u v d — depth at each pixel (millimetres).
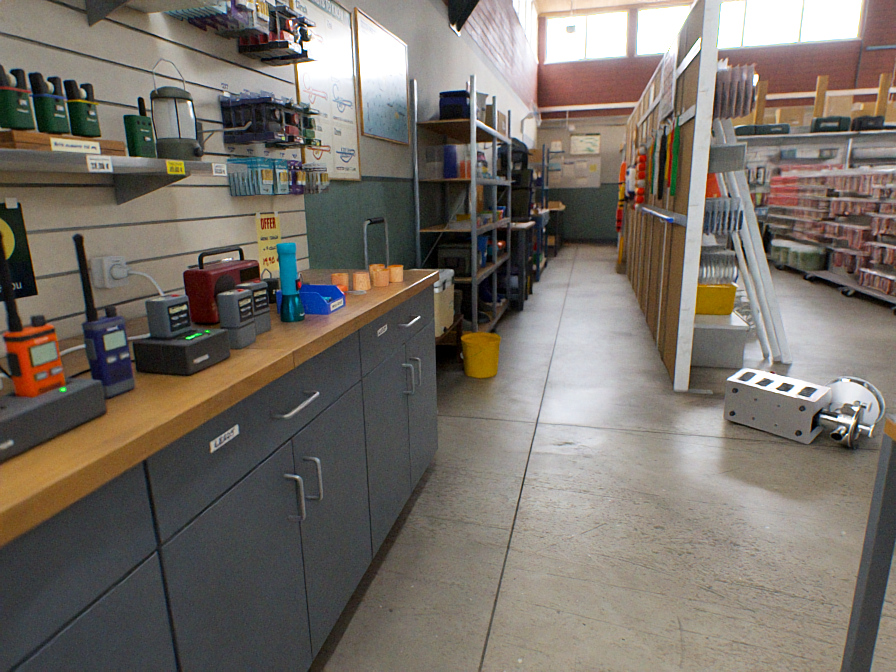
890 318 5104
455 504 2238
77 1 1310
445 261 4063
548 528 2066
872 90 10705
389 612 1670
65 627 702
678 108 3731
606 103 11936
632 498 2252
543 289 6969
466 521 2121
